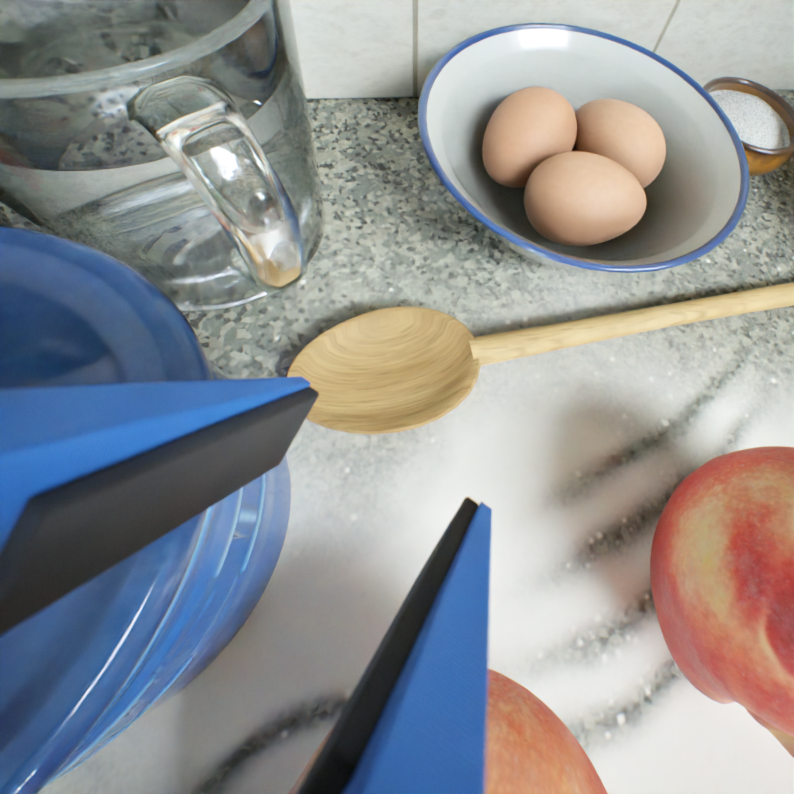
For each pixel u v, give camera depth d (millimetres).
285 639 145
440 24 242
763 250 266
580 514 178
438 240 230
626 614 165
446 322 195
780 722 110
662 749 148
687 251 181
